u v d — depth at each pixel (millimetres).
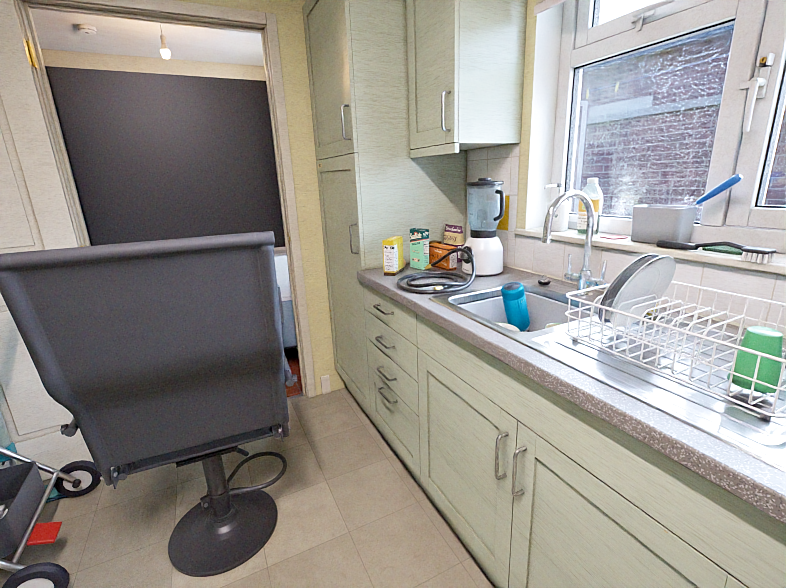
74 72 1827
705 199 1079
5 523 1292
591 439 769
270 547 1468
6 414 1725
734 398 701
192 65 3606
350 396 2465
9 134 1541
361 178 1676
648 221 1189
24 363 1714
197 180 2151
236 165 2221
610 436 729
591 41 1381
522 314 1303
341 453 1956
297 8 1947
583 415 778
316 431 2135
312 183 2177
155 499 1715
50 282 850
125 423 1133
